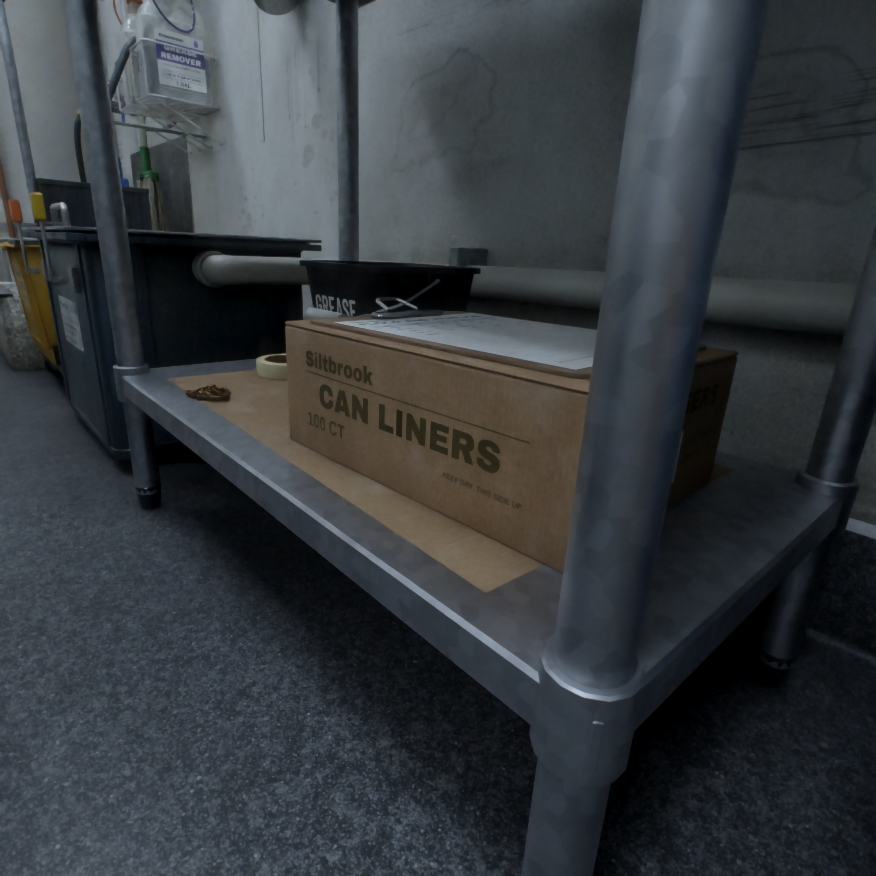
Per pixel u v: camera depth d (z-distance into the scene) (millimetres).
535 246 922
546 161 876
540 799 298
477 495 415
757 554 410
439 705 566
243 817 447
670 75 181
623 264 205
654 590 359
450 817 454
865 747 539
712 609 342
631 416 216
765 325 635
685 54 177
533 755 514
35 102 2251
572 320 895
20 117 1327
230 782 475
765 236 668
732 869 425
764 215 665
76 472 1086
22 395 1587
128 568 777
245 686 579
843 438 510
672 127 184
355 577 406
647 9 185
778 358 682
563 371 360
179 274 1045
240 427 640
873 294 474
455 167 1023
